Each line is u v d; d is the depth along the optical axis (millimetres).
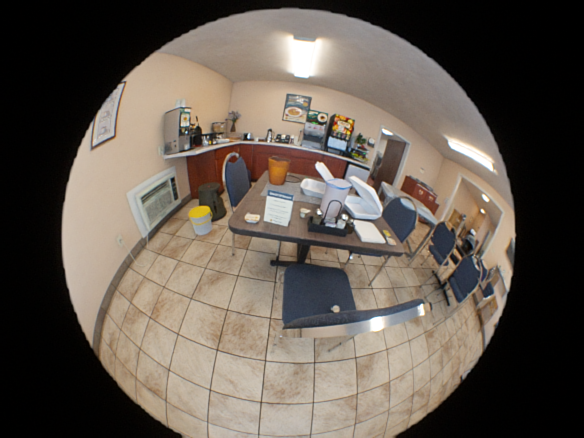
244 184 1170
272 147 2418
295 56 765
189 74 640
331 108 2198
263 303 1027
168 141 1048
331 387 536
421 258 1784
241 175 1086
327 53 613
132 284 743
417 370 451
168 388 249
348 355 737
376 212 763
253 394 463
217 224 1680
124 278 731
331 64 879
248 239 1561
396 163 2974
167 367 395
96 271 329
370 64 552
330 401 438
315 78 1501
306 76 1394
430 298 1126
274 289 1145
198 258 1228
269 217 568
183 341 621
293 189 888
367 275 1389
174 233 1411
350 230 587
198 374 469
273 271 1286
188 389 335
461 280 632
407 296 1175
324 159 2512
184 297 891
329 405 410
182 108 846
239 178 1051
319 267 798
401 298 1157
